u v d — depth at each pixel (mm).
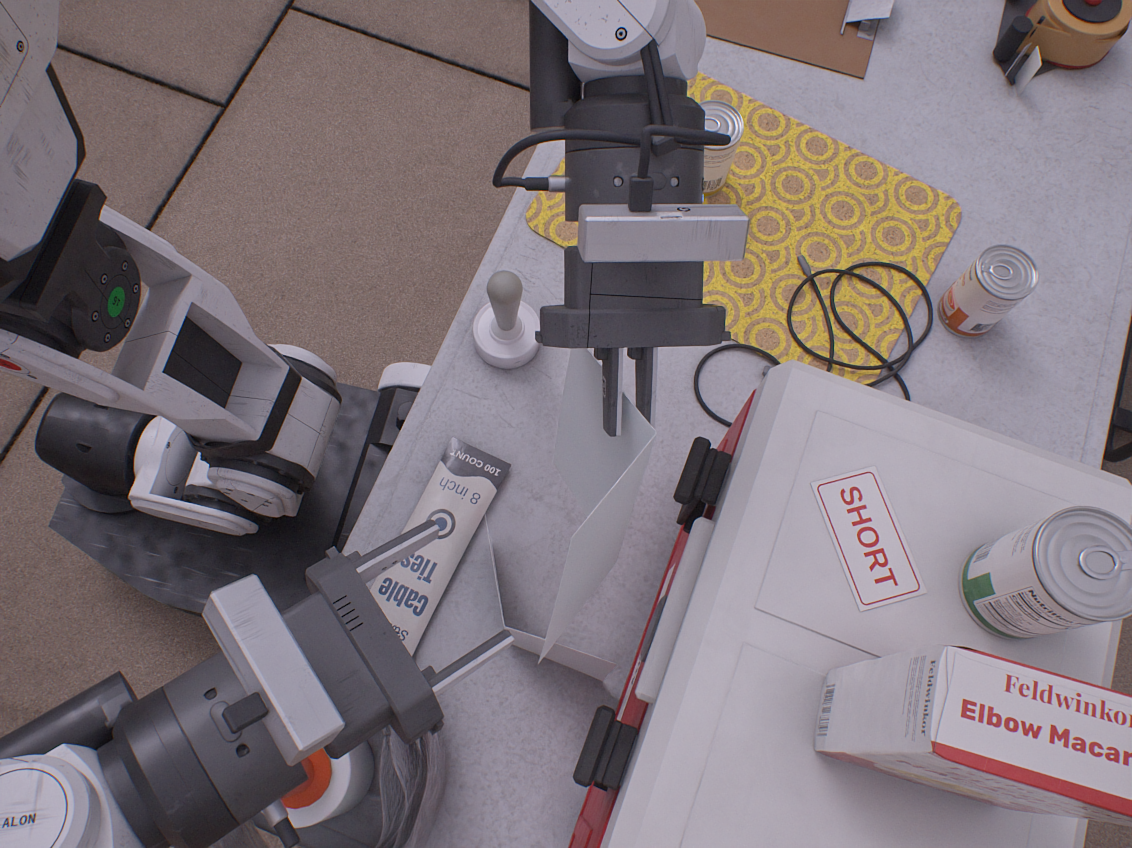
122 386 884
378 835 888
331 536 1562
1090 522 545
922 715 433
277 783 486
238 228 1954
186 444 1497
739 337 1074
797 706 600
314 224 1962
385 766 909
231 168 2004
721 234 487
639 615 965
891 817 578
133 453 1436
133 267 897
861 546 636
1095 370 1073
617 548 657
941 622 620
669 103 529
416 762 911
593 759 633
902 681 468
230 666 494
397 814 894
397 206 1982
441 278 1925
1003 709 424
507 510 1000
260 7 2155
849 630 617
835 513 644
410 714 512
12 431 1789
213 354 1042
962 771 437
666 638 642
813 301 1092
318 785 764
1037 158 1172
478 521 984
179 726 469
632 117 527
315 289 1909
